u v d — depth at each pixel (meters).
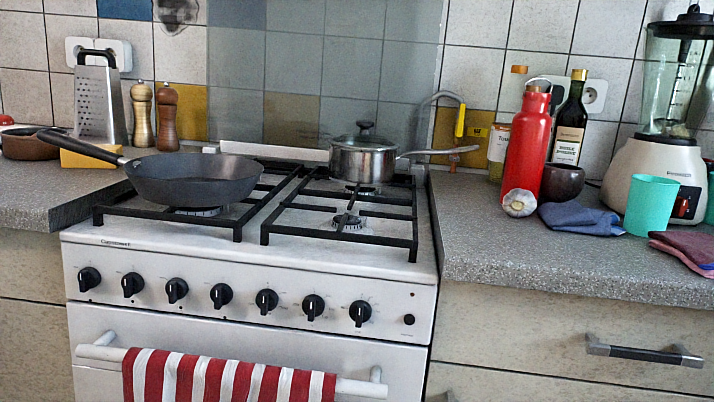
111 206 0.782
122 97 1.218
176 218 0.770
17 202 0.757
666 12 1.118
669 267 0.709
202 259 0.745
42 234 0.791
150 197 0.791
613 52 1.152
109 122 1.172
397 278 0.714
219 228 0.825
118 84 1.196
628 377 0.746
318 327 0.754
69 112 1.339
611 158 1.219
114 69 1.176
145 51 1.272
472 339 0.757
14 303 0.833
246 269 0.741
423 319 0.731
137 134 1.229
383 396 0.701
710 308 0.663
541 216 0.884
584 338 0.737
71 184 0.874
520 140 0.919
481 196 1.028
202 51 1.256
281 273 0.737
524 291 0.727
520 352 0.754
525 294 0.728
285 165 1.214
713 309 0.663
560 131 1.002
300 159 1.238
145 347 0.796
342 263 0.723
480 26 1.168
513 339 0.750
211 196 0.788
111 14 1.256
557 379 0.760
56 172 0.944
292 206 0.865
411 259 0.745
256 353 0.776
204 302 0.764
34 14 1.278
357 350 0.755
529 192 0.871
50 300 0.823
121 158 0.875
